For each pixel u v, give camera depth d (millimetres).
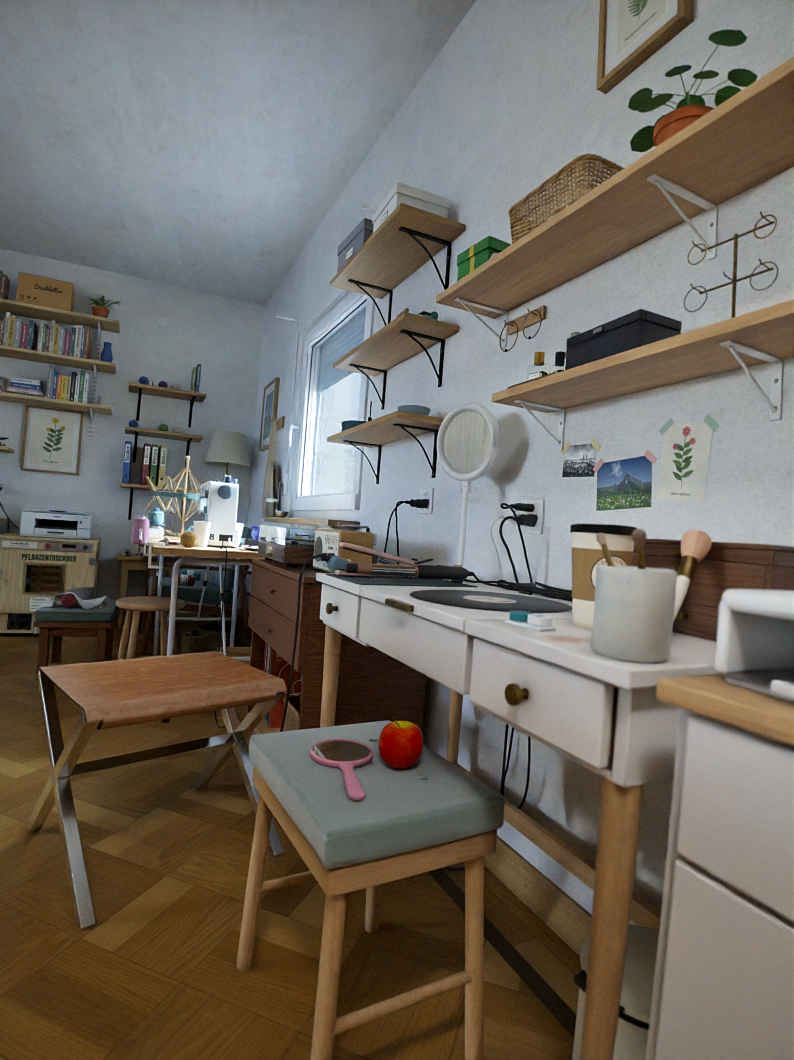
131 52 2206
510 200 1635
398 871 809
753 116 800
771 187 933
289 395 3828
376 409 2436
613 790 582
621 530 779
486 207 1751
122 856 1404
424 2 1918
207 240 3765
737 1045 422
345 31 2062
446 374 1908
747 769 439
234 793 1794
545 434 1429
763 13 954
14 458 4094
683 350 905
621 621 586
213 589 3750
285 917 1231
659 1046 483
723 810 453
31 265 4111
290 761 975
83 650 3468
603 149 1303
